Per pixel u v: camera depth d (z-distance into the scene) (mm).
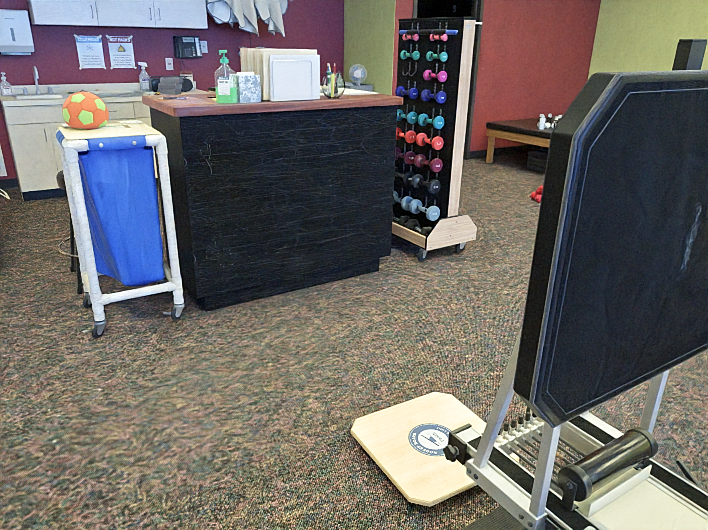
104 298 2651
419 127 3716
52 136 4777
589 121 782
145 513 1716
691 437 2092
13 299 3084
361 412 2199
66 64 5192
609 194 860
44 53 5072
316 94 2921
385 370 2482
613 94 786
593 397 1051
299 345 2672
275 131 2835
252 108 2701
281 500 1773
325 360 2551
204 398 2267
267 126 2802
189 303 3074
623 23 7149
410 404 2142
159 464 1913
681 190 975
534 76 7141
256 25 5476
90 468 1890
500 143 7207
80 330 2773
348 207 3236
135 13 5070
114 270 2766
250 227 2937
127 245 2654
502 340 2750
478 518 1719
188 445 2005
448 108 3449
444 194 3632
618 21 7199
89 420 2126
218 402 2244
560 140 804
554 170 822
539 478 1213
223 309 3013
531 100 7255
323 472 1891
